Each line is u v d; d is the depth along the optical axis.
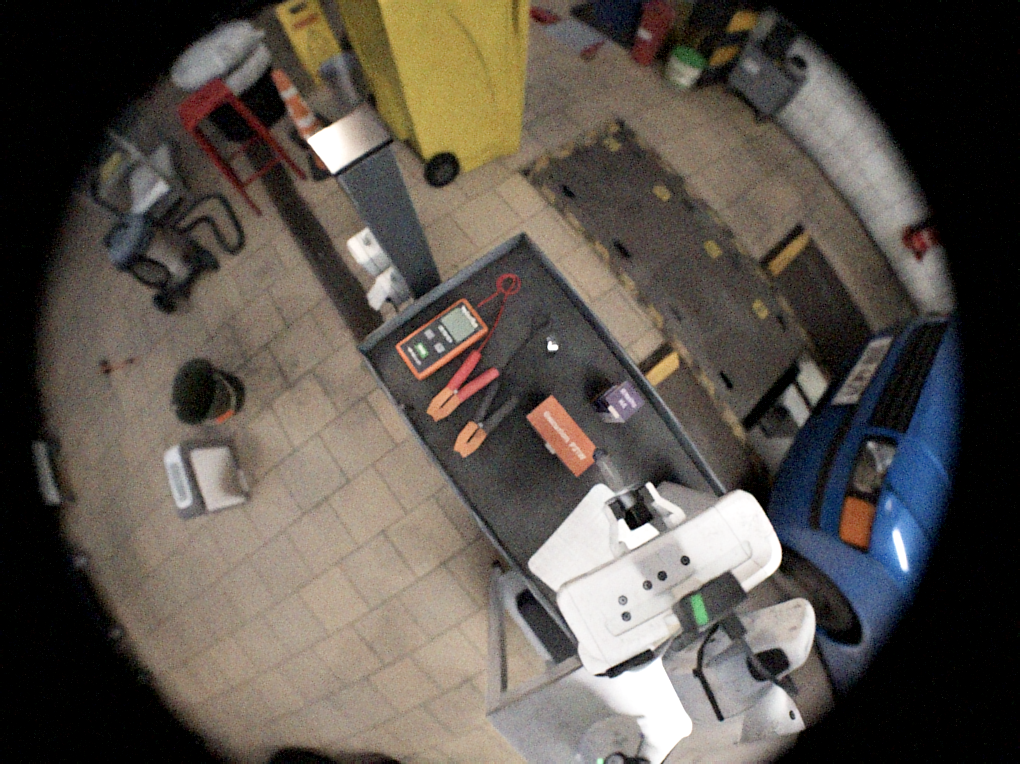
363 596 1.302
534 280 0.633
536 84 1.685
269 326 1.469
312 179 1.566
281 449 1.389
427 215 1.546
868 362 0.958
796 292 1.492
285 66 1.760
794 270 1.511
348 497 1.363
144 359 1.450
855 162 1.374
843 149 1.394
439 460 0.577
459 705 1.227
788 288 1.495
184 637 1.236
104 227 1.595
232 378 1.351
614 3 1.539
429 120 1.172
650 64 1.738
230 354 1.451
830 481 0.827
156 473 1.364
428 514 1.355
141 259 1.084
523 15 0.852
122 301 1.503
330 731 1.186
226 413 1.307
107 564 1.275
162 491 1.351
